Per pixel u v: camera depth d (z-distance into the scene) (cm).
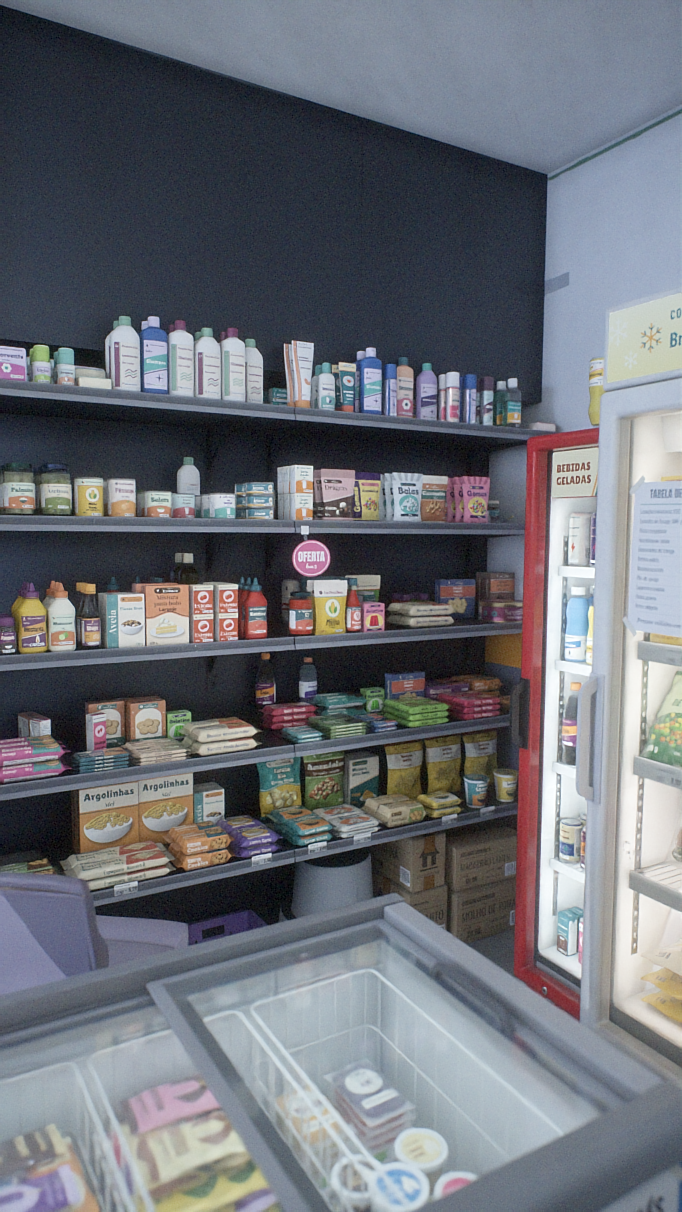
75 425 255.9
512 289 301.7
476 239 291.6
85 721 264.7
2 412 243.0
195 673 282.5
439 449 327.4
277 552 294.7
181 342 228.5
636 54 229.4
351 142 263.5
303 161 255.6
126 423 263.8
